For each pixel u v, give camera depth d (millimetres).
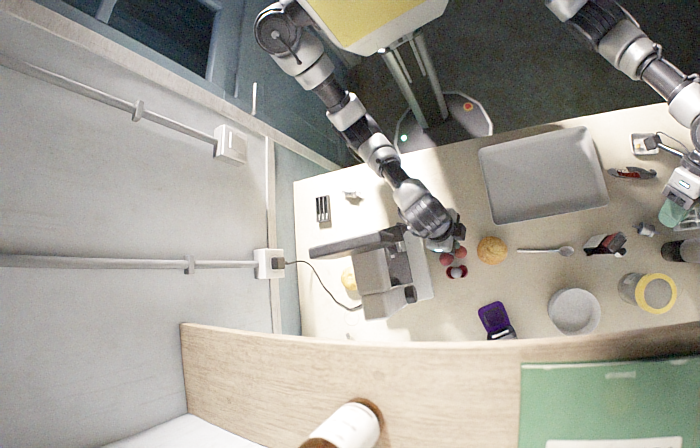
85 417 337
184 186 605
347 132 692
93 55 421
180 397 503
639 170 498
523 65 1417
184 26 2393
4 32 276
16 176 309
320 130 1512
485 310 651
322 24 486
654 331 197
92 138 424
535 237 619
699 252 344
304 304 913
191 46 2471
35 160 335
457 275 668
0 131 287
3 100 288
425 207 515
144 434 404
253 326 732
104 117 446
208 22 2667
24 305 300
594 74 1218
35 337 305
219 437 422
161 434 412
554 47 1331
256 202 819
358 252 504
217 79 857
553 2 399
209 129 688
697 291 416
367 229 837
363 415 293
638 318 479
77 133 399
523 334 605
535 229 621
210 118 693
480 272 674
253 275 765
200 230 631
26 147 323
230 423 440
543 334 582
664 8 1000
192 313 575
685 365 164
